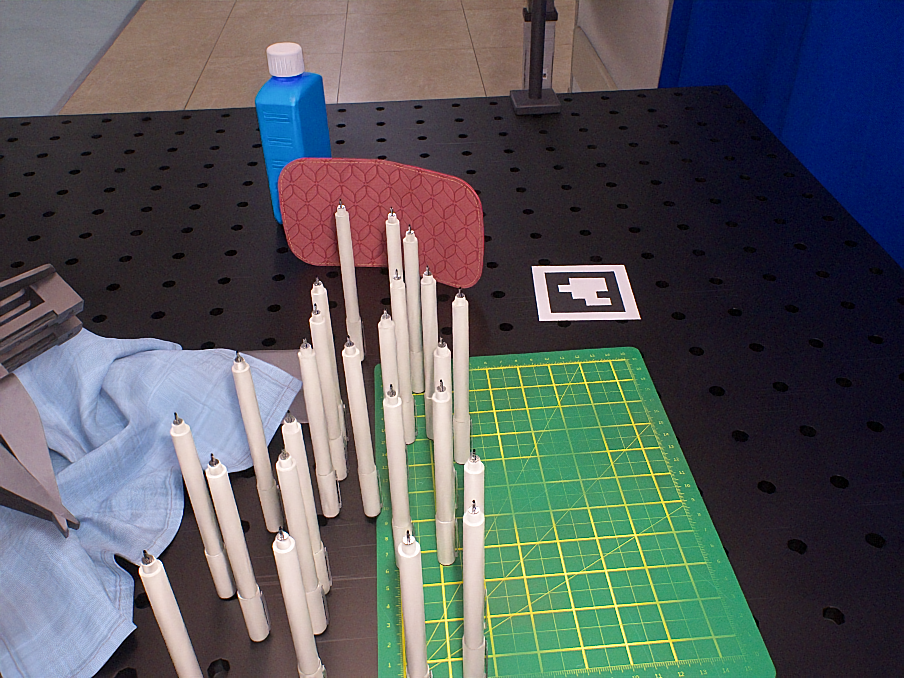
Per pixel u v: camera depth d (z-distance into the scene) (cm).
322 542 53.9
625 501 56.0
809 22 128.7
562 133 104.4
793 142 135.9
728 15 158.9
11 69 365.5
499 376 66.6
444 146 101.8
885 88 122.0
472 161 98.4
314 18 420.6
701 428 61.8
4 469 38.5
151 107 330.0
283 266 80.5
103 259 81.9
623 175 94.9
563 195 91.3
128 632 47.3
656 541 53.3
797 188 91.7
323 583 49.9
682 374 66.8
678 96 113.4
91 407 57.7
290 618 39.4
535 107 108.7
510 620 48.9
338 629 48.8
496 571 51.6
